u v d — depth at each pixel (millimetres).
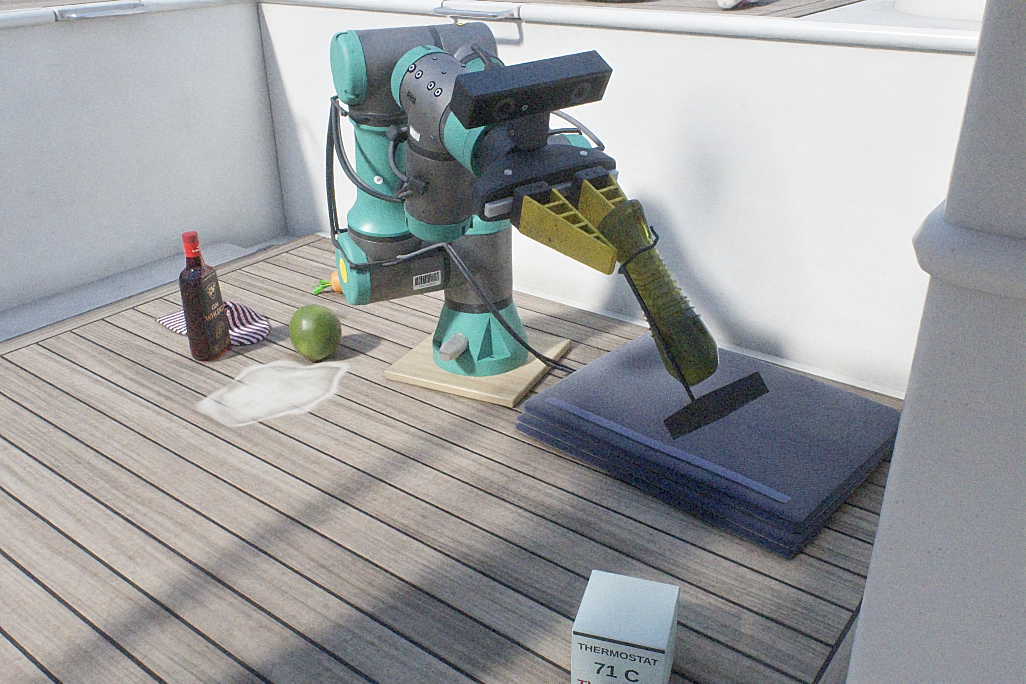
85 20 1378
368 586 811
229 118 1628
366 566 836
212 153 1619
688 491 900
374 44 912
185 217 1609
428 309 1370
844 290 1128
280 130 1699
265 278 1499
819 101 1063
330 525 893
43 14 1317
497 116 630
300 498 935
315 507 920
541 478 961
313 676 717
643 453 938
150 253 1571
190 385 1162
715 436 951
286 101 1658
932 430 314
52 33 1345
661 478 921
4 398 1138
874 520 886
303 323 1183
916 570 337
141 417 1090
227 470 984
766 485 875
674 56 1155
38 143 1370
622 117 1235
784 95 1086
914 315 1085
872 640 362
